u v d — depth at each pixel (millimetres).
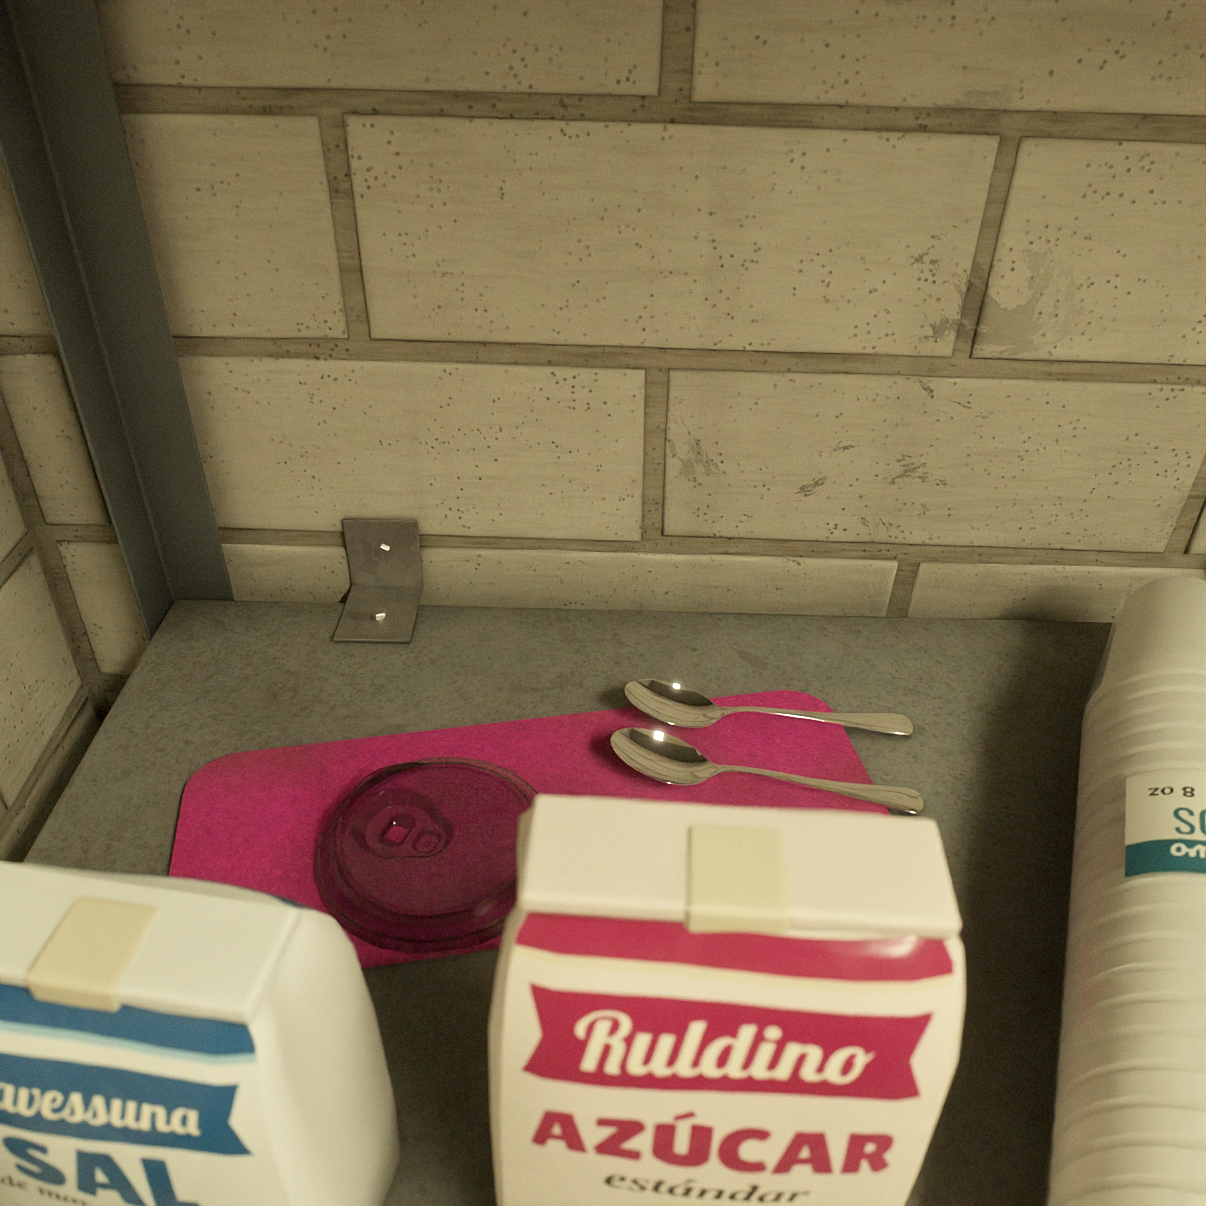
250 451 533
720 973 212
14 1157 243
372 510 553
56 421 523
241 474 541
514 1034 223
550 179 450
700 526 557
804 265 471
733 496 546
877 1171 238
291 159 446
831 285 476
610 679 524
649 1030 217
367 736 487
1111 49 416
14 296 484
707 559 569
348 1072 272
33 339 500
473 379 507
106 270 462
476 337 494
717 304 482
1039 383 505
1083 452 527
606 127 437
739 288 478
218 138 441
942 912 209
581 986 215
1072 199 452
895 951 210
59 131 427
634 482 541
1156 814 359
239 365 504
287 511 555
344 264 476
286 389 512
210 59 423
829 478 538
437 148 442
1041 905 417
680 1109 227
